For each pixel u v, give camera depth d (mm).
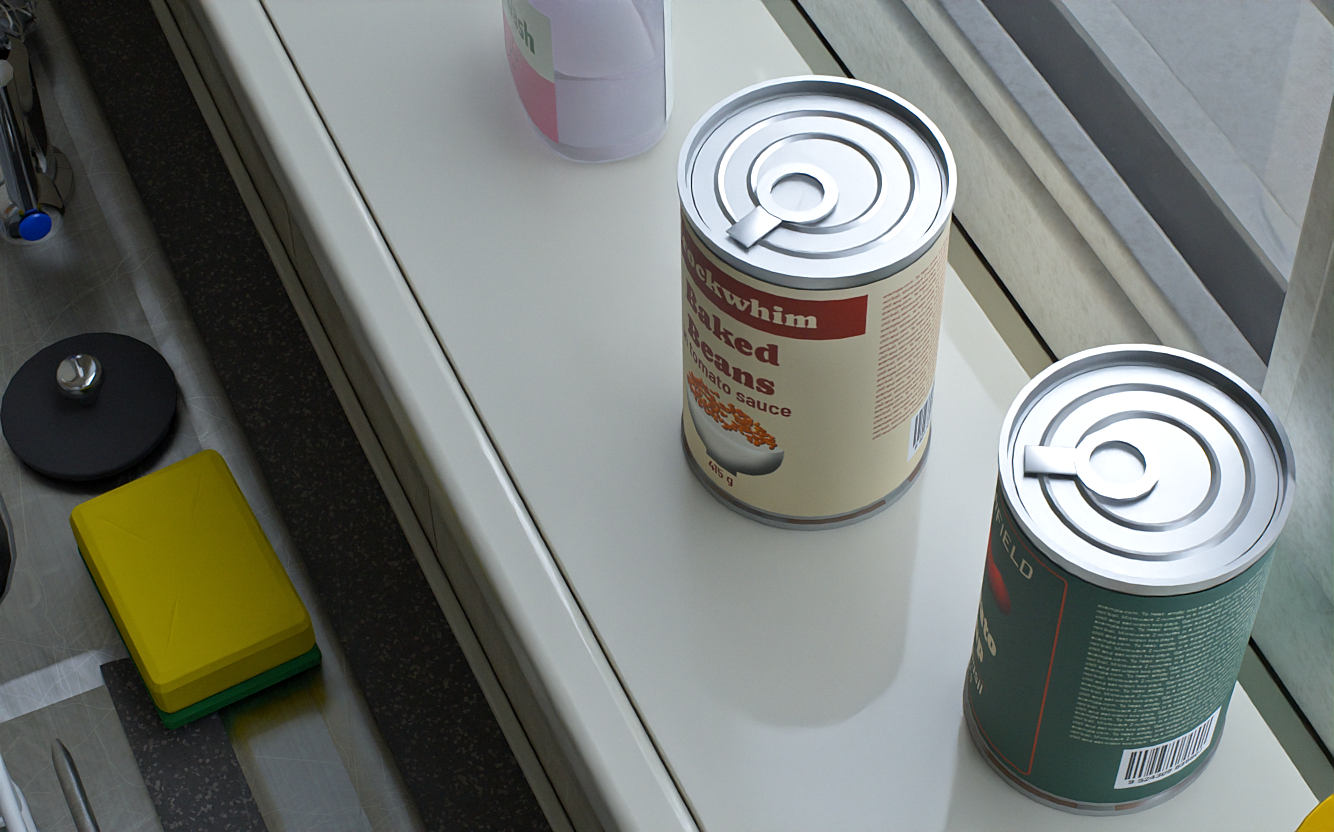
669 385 788
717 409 730
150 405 991
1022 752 685
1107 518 623
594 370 792
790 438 722
